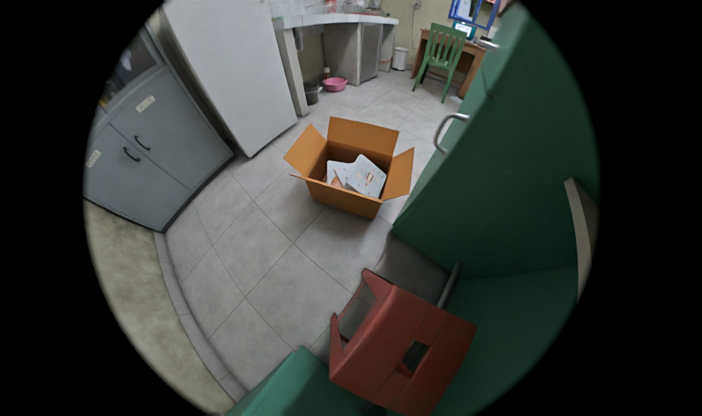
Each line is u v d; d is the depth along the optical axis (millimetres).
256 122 880
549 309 127
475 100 205
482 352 215
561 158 98
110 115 222
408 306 224
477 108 170
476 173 237
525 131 127
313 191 750
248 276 633
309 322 534
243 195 880
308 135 686
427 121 1234
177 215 792
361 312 555
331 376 163
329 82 1601
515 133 141
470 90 322
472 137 201
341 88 1522
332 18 772
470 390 146
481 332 272
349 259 683
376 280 369
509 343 167
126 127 318
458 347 166
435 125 1206
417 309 219
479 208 281
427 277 612
